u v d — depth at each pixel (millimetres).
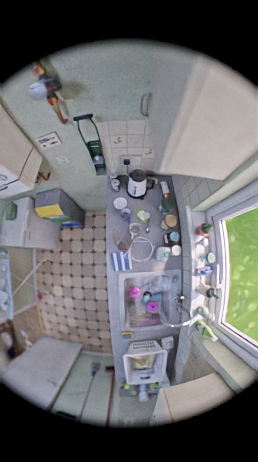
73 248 1804
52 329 1534
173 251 792
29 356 826
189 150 272
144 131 555
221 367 223
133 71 197
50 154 647
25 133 403
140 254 897
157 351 572
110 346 1496
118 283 860
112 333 781
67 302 1646
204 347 410
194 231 715
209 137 208
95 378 861
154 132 373
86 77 206
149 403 440
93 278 1722
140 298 1021
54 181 992
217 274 561
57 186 1089
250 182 322
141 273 868
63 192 1172
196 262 681
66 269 1745
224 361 246
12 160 387
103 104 366
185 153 287
